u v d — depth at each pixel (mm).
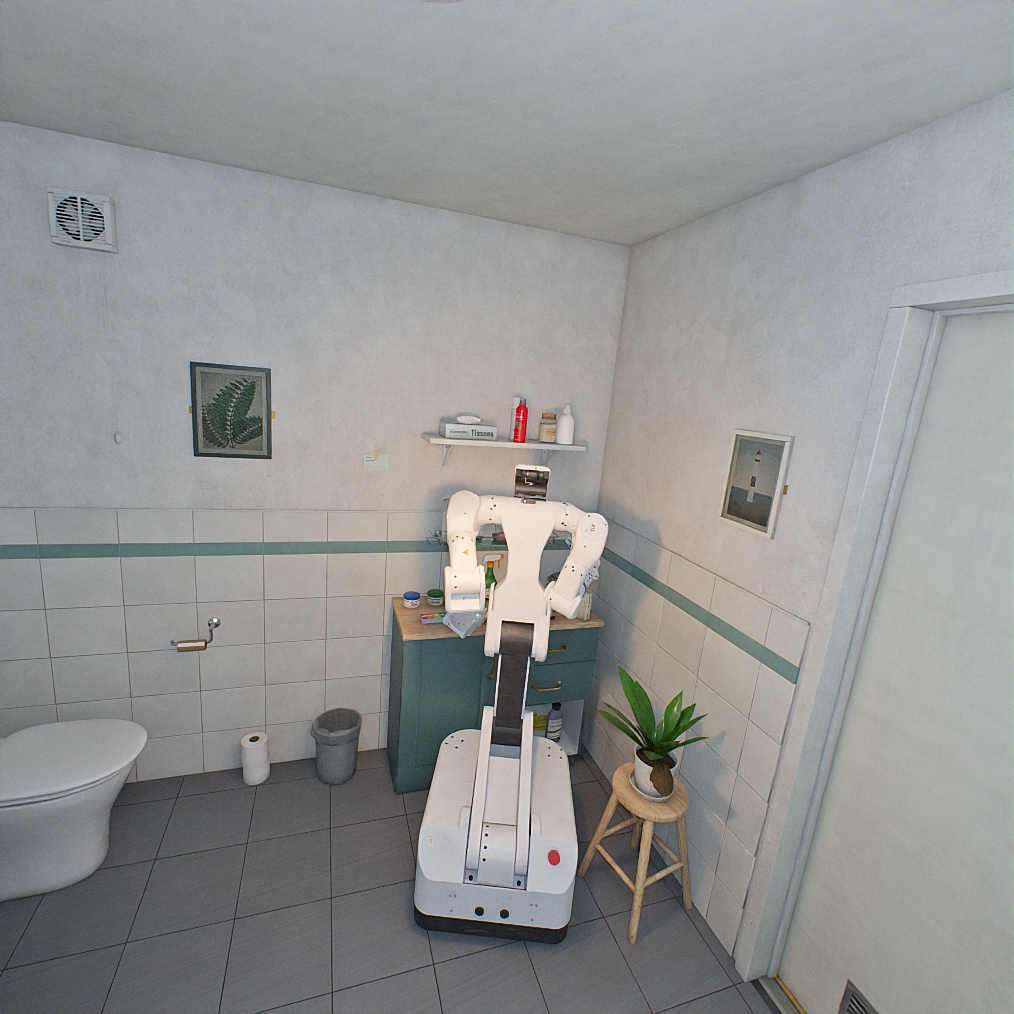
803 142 1341
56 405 1858
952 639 1238
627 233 2200
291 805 2195
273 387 2062
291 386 2082
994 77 1031
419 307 2163
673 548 2070
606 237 2280
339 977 1585
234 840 2010
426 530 2388
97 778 1679
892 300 1261
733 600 1751
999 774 1149
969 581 1206
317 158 1716
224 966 1587
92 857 1815
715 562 1848
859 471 1334
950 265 1162
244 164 1823
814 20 925
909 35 941
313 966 1608
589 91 1202
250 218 1909
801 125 1263
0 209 1691
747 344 1720
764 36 976
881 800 1390
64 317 1807
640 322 2307
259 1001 1507
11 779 1630
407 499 2337
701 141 1382
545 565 2628
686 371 2009
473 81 1203
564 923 1683
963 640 1216
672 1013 1570
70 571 1983
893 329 1258
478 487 2429
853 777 1463
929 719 1282
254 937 1676
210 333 1953
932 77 1048
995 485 1162
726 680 1777
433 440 2108
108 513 1977
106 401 1901
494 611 1819
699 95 1179
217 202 1867
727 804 1766
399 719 2185
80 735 1842
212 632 2130
